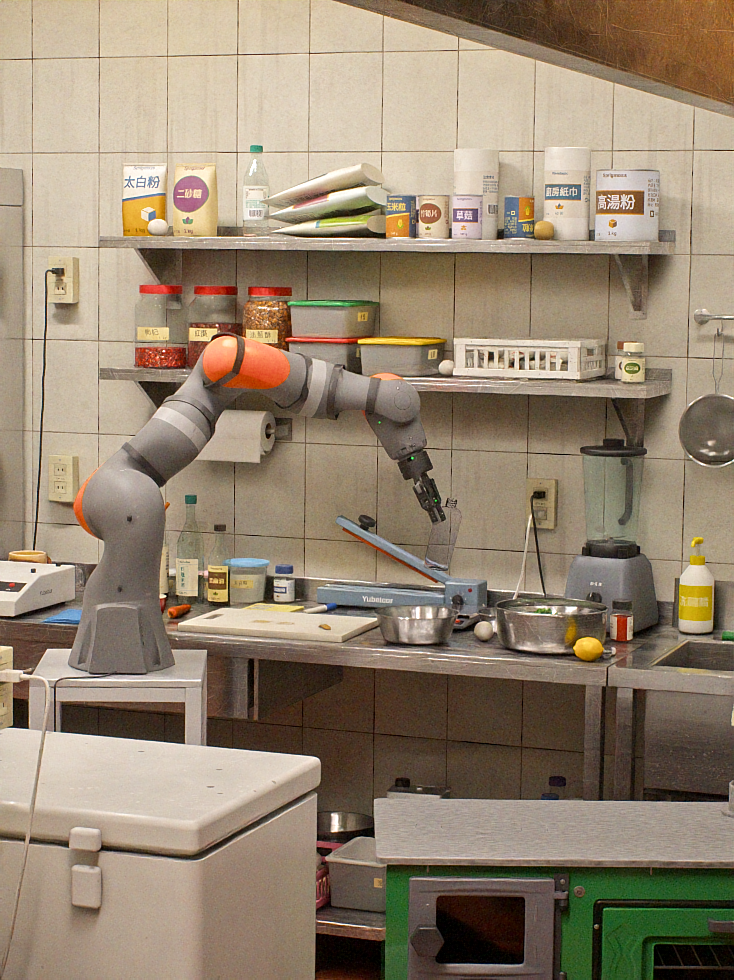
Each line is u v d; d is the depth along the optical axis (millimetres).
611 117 5706
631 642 5497
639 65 2446
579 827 4459
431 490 5414
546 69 5754
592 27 2407
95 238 6240
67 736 4298
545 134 5770
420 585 5983
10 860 3784
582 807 4622
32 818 3596
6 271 6215
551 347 5549
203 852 3730
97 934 3738
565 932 4262
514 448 5873
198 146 6108
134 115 6166
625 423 5634
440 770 6024
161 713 6299
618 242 5462
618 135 5704
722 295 5648
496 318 5858
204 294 5935
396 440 5392
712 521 5708
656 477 5748
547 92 5758
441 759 6020
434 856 4229
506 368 5594
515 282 5832
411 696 6034
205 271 6133
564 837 4381
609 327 5756
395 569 6017
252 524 6151
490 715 5961
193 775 3991
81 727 6391
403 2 1762
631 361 5521
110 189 6211
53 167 6266
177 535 6232
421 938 4193
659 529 5757
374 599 5931
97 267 6246
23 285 6331
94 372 6277
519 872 4250
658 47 2677
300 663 5748
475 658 5271
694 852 4282
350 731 6106
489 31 1977
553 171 5572
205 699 5415
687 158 5649
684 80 2642
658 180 5537
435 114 5867
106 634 5090
